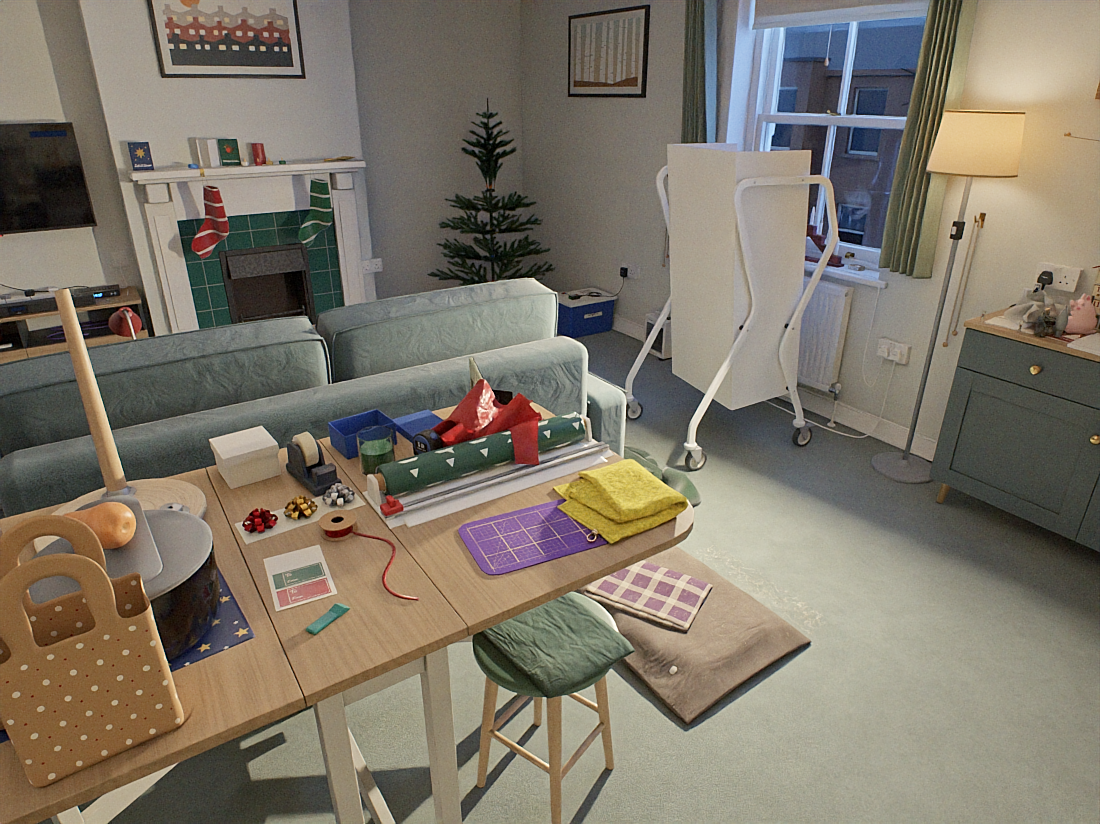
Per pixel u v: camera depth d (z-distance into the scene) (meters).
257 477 1.523
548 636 1.486
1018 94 2.575
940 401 3.105
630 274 4.652
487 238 5.302
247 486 1.508
